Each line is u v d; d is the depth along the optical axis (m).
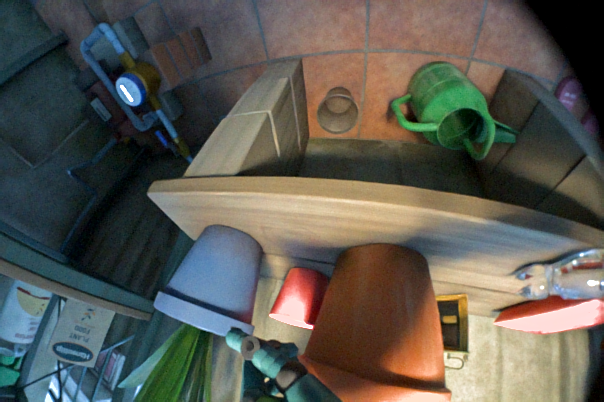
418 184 0.480
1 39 0.257
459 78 0.260
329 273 0.328
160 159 0.988
